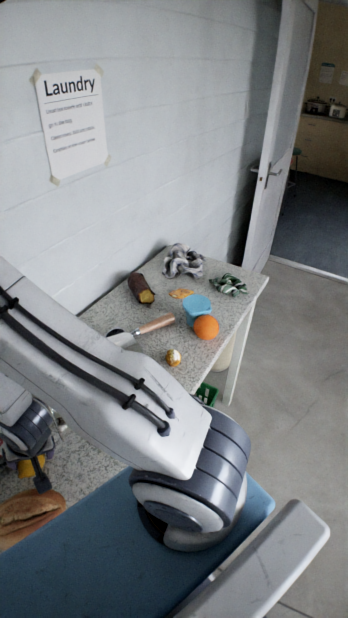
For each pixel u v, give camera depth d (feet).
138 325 3.236
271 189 6.488
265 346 6.970
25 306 0.828
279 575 0.863
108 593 1.009
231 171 5.670
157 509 0.924
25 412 1.427
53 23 1.876
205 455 0.916
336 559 3.948
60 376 0.791
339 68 13.968
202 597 0.828
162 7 2.644
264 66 5.193
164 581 1.046
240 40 4.131
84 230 3.023
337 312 7.893
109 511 1.226
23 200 2.320
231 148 5.294
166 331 3.180
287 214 12.258
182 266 3.897
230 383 5.360
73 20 1.990
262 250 8.356
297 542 0.933
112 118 2.763
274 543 0.933
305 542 0.932
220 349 3.024
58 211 2.661
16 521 1.656
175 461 0.851
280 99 4.790
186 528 0.954
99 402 0.791
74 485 2.059
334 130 14.404
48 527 1.165
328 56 13.871
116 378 0.848
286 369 6.498
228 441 0.972
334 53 13.643
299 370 6.484
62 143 2.403
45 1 1.722
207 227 5.657
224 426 0.996
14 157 2.113
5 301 0.802
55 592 0.996
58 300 3.066
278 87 4.540
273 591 0.831
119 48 2.472
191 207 4.818
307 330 7.379
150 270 3.991
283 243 10.481
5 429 1.365
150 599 1.001
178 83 3.368
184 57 3.265
